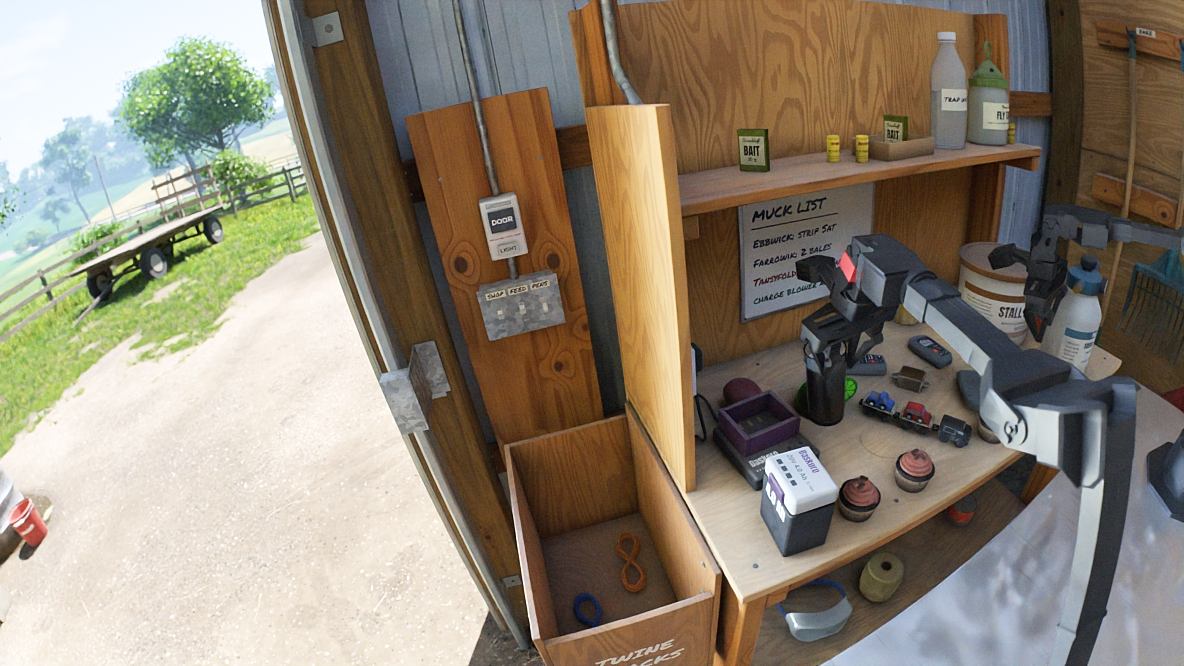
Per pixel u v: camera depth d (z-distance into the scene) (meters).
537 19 0.873
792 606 0.948
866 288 0.456
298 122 0.708
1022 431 0.238
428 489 1.053
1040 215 1.398
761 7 0.760
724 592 0.680
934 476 0.627
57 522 1.847
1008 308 0.805
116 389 3.564
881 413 0.771
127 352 4.502
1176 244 0.323
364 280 0.750
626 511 1.147
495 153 0.893
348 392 2.899
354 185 0.767
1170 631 0.169
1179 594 0.200
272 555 1.709
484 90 0.927
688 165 0.859
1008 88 0.827
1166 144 0.705
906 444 0.705
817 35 0.798
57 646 1.061
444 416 0.981
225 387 3.240
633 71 0.772
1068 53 1.003
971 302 0.883
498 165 0.903
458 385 0.983
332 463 2.259
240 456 2.395
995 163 0.920
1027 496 0.939
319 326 4.050
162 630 1.303
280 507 1.984
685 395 0.649
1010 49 1.090
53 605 1.273
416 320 0.886
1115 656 0.222
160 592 1.485
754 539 0.624
